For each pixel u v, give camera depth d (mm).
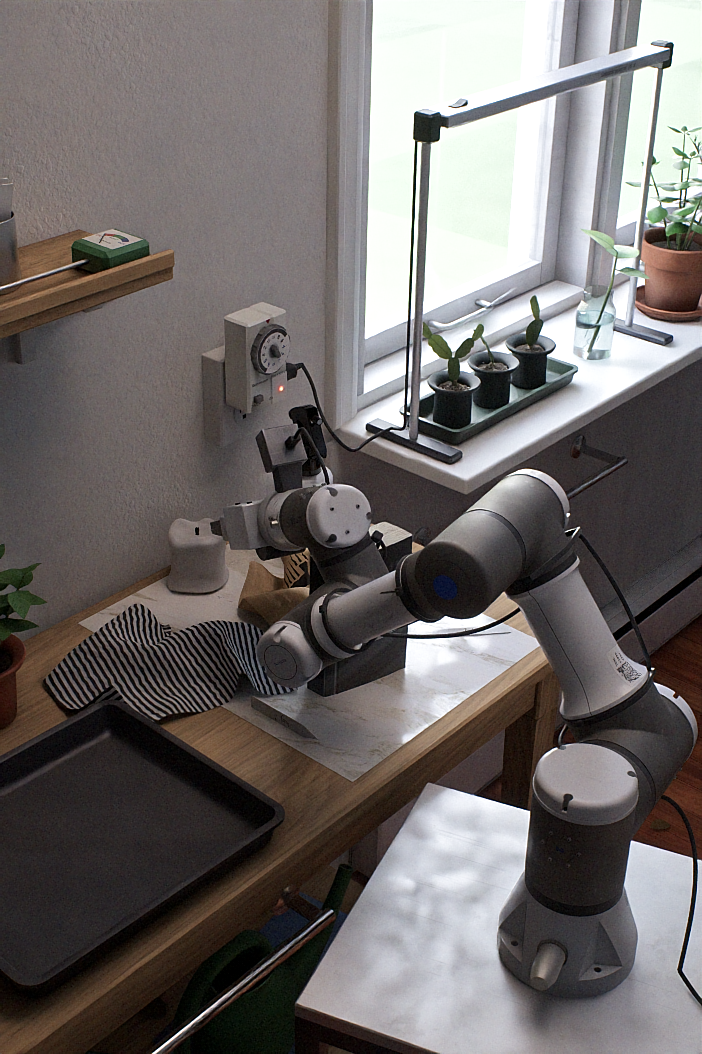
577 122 2367
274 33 1731
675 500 3048
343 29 1788
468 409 2046
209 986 1840
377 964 1372
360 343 2062
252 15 1695
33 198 1550
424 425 2034
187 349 1803
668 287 2392
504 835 1526
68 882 1396
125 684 1660
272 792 1518
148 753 1557
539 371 2158
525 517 1326
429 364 2206
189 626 1773
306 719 1622
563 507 1371
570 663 1366
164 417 1814
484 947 1393
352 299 1993
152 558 1886
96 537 1796
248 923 1490
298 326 1947
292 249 1885
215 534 1707
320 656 1407
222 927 1456
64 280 1472
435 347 2028
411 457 1991
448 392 2012
